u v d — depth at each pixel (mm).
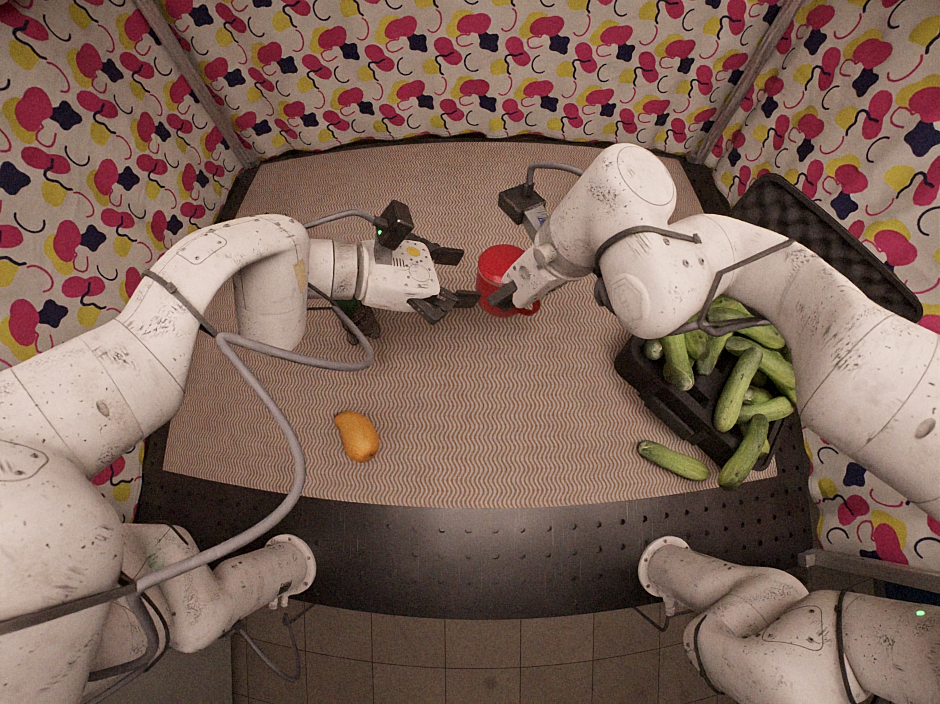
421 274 418
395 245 362
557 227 286
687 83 708
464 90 822
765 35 509
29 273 351
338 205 860
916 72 267
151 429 168
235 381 679
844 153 437
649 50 640
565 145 939
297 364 691
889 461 95
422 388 667
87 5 335
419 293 408
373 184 886
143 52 485
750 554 510
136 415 150
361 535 564
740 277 227
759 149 681
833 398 117
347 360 692
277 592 425
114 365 140
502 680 1048
